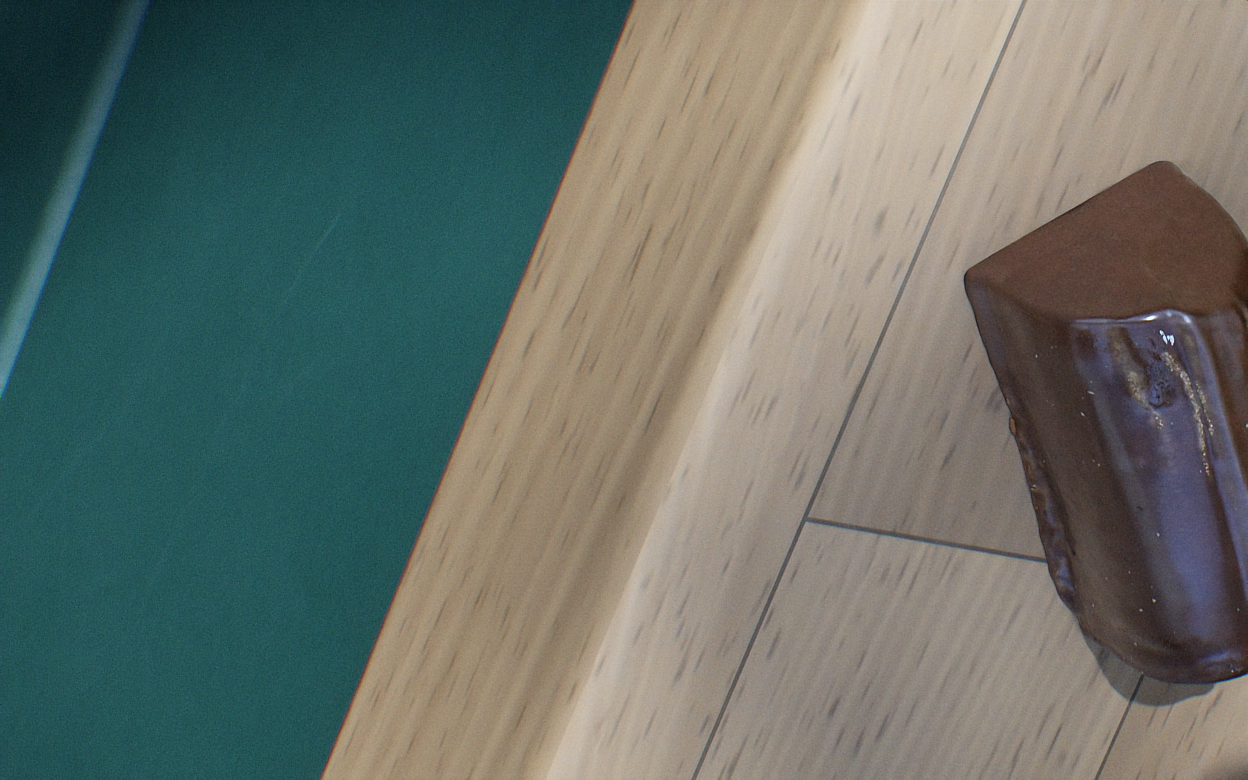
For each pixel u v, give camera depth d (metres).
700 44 0.221
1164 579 0.224
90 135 0.354
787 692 0.225
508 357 0.233
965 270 0.219
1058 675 0.242
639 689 0.216
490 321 0.263
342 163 0.294
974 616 0.234
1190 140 0.228
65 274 0.346
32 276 0.357
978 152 0.216
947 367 0.222
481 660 0.225
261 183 0.309
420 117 0.283
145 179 0.334
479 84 0.275
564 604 0.218
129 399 0.323
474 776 0.222
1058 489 0.228
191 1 0.335
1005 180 0.218
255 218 0.308
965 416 0.225
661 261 0.218
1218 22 0.225
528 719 0.218
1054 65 0.217
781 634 0.222
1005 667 0.238
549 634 0.218
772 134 0.210
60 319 0.344
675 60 0.223
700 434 0.211
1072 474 0.223
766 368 0.212
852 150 0.209
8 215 0.366
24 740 0.323
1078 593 0.237
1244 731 0.258
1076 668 0.243
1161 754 0.253
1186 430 0.216
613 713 0.216
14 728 0.326
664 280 0.217
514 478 0.228
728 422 0.212
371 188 0.288
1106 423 0.216
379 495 0.272
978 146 0.216
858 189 0.211
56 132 0.359
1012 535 0.233
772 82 0.212
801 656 0.225
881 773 0.234
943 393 0.223
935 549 0.228
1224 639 0.228
